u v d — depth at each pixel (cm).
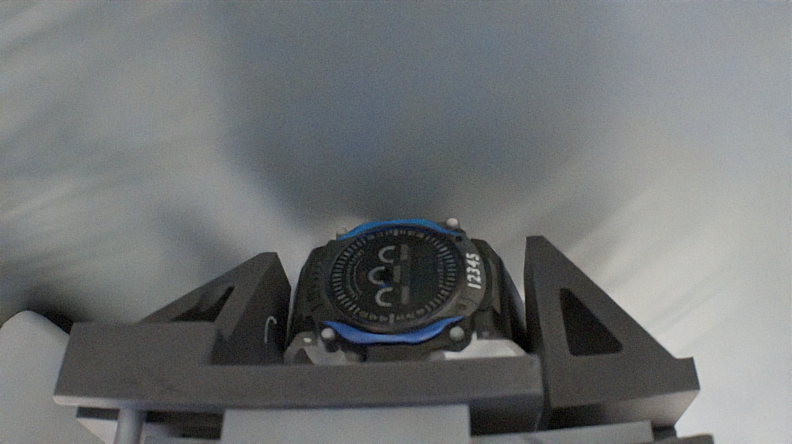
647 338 12.2
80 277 18.0
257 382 9.8
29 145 15.2
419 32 13.4
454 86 14.1
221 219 16.5
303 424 9.5
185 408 9.9
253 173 15.6
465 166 15.3
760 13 12.4
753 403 20.8
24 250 17.4
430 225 15.4
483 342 18.9
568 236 16.5
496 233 16.5
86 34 13.4
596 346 13.3
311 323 13.9
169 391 9.8
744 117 14.1
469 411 9.7
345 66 13.9
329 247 15.2
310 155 15.3
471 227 16.4
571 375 11.9
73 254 17.4
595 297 13.1
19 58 13.7
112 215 16.5
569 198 15.8
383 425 9.4
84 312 18.9
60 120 14.8
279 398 9.6
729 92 13.7
